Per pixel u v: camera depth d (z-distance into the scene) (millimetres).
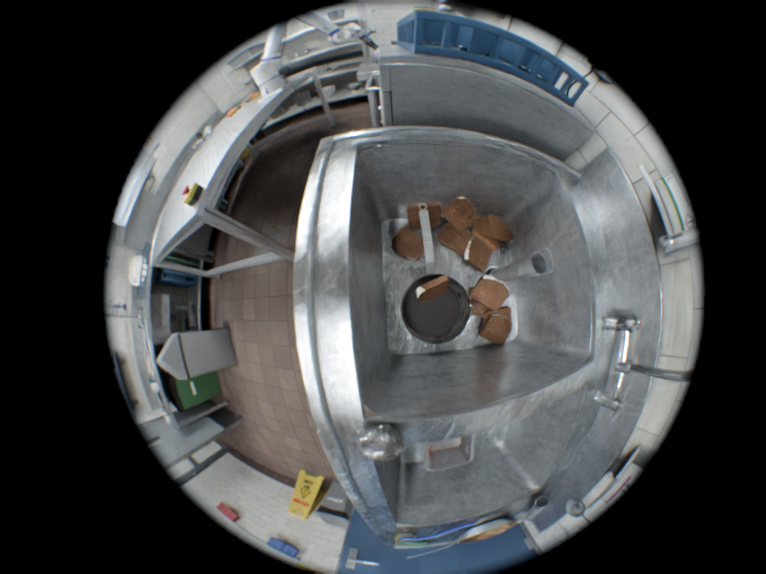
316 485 790
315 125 1296
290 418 1009
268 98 315
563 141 186
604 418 141
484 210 486
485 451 449
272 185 1203
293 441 980
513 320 509
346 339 199
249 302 1098
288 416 1010
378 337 378
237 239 1152
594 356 193
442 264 525
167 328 468
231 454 748
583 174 215
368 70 251
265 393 1026
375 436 158
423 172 327
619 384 122
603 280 207
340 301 203
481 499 213
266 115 359
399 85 147
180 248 624
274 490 579
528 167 260
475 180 345
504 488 227
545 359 293
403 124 250
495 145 230
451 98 173
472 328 507
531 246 410
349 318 201
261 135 1338
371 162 280
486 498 210
